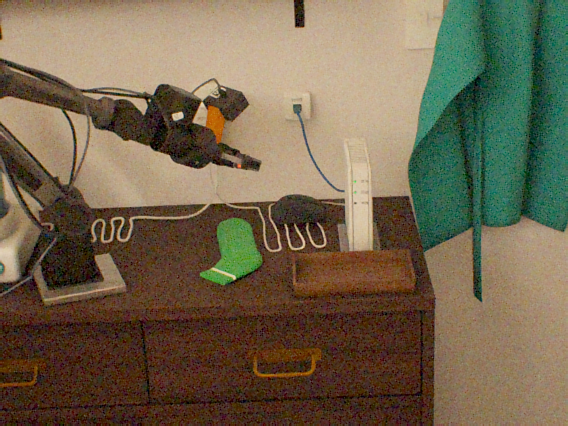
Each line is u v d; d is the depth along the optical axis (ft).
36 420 6.995
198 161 6.826
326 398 6.870
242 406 6.873
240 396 6.854
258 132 7.763
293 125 7.747
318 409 6.887
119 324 6.666
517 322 8.323
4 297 6.756
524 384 8.517
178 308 6.587
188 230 7.497
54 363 6.758
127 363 6.763
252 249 7.147
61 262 6.722
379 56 7.576
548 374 8.487
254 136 7.773
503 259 8.134
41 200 6.522
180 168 7.853
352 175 6.846
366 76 7.626
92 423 7.007
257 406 6.874
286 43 7.537
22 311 6.595
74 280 6.770
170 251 7.228
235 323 6.671
